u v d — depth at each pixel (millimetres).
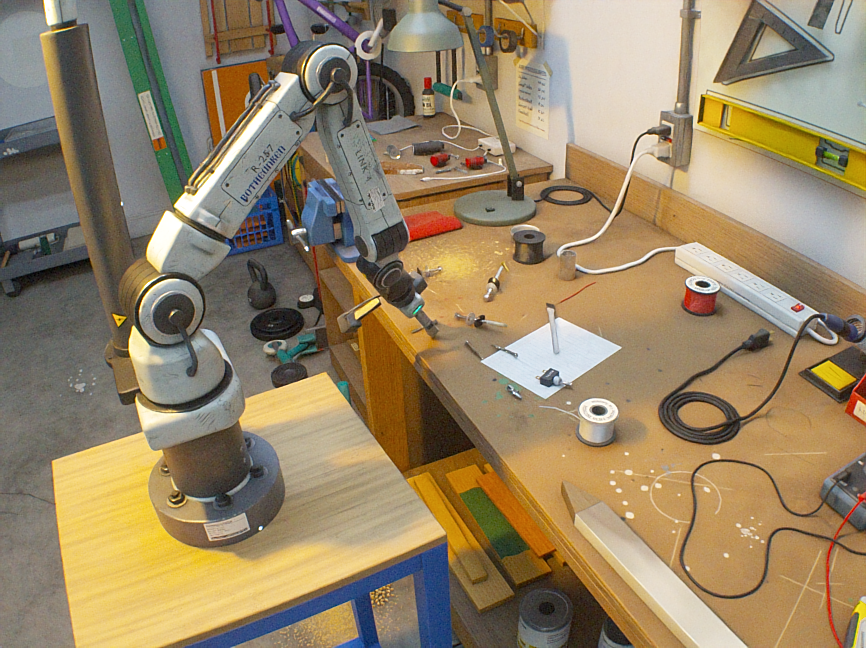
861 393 837
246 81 3524
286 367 2045
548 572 1457
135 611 660
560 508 736
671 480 761
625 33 1358
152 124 3057
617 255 1281
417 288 952
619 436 835
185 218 639
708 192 1270
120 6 2749
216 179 639
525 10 1680
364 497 818
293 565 725
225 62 3571
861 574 605
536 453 817
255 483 778
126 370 732
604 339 1028
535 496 754
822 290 1025
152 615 657
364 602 1309
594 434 817
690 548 670
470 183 1685
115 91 3371
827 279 1010
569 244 1313
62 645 1474
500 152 1830
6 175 3285
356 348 2487
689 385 918
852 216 966
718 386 912
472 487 1701
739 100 1106
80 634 625
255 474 780
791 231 1098
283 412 968
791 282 1087
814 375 898
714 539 677
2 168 3256
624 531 676
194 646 649
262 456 820
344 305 2148
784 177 1081
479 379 954
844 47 867
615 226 1401
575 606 1387
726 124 1153
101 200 661
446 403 952
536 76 1723
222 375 715
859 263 975
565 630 1231
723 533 683
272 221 3766
